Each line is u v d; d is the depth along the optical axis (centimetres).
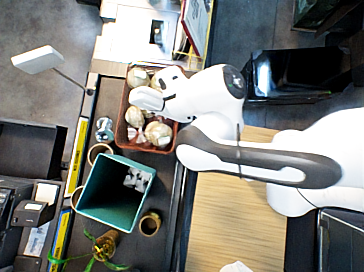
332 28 145.4
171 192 79.0
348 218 94.8
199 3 72.5
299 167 20.6
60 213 77.1
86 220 78.1
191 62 85.2
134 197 73.3
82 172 79.7
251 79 144.1
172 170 80.0
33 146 97.7
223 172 28.1
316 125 22.9
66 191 74.7
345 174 19.9
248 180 81.2
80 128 77.9
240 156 24.5
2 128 98.6
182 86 36.0
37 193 78.3
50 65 56.2
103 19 89.8
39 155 97.2
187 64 85.1
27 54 51.5
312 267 103.6
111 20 89.6
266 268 78.3
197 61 85.2
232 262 78.6
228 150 25.5
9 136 98.4
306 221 111.3
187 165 31.7
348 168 19.5
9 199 70.3
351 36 145.2
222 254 78.9
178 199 78.8
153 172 57.7
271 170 22.9
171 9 88.0
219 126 31.5
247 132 84.4
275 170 22.4
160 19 87.5
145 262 76.2
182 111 37.8
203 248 79.2
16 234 75.4
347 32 146.6
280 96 137.6
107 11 88.1
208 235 79.8
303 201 41.9
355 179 20.0
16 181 82.0
